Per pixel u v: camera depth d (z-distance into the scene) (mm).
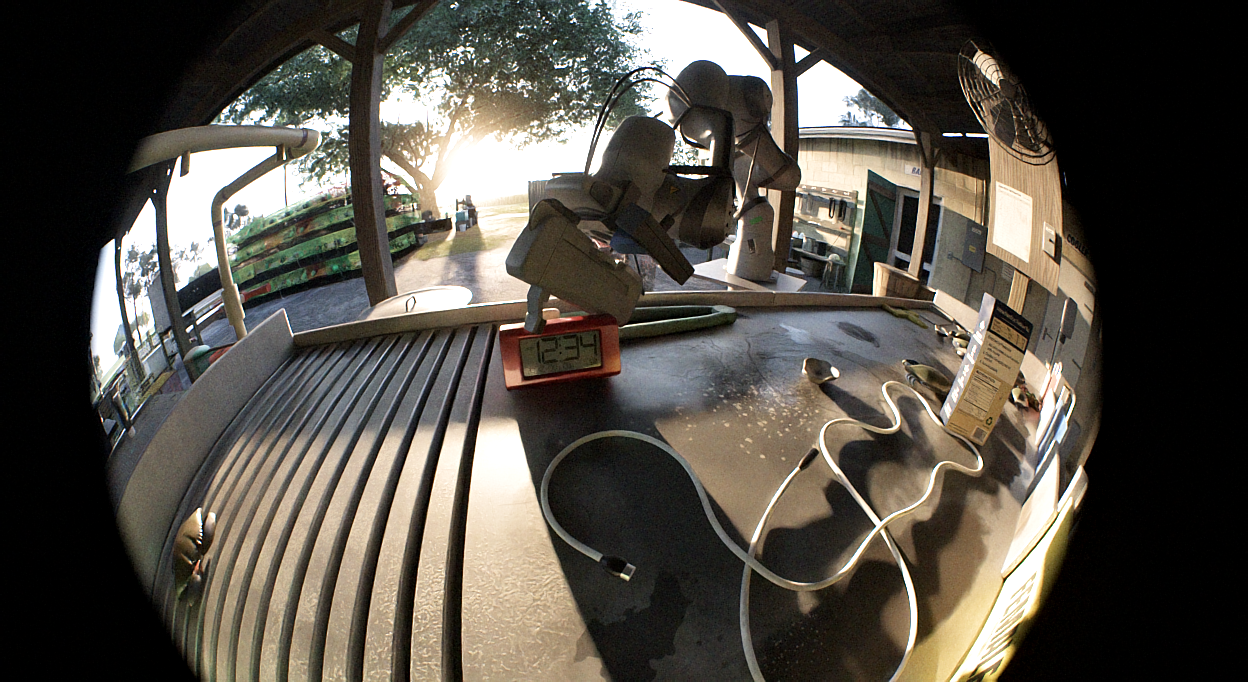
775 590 164
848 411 332
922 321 639
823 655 109
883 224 3096
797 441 295
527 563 197
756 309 642
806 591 157
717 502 241
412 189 12103
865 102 11917
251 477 205
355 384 386
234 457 218
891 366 430
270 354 395
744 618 146
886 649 88
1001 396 176
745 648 128
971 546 112
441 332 535
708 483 259
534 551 206
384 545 190
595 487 261
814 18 1028
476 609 161
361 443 287
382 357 461
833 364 437
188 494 129
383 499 232
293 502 199
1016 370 147
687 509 237
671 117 439
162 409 277
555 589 180
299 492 212
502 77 5789
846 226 3982
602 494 254
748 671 117
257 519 164
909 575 128
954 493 177
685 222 389
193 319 2148
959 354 440
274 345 408
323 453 270
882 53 840
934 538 147
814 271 4989
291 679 56
